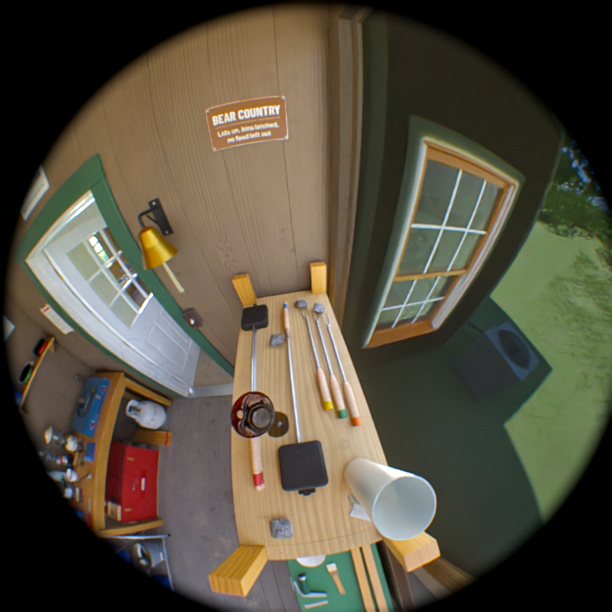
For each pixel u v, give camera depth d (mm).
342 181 413
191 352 1862
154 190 345
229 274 656
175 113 207
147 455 943
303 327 625
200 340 899
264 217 524
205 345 943
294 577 237
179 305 701
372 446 342
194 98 196
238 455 330
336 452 339
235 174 400
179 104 192
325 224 588
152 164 286
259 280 713
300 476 276
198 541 565
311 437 368
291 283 762
